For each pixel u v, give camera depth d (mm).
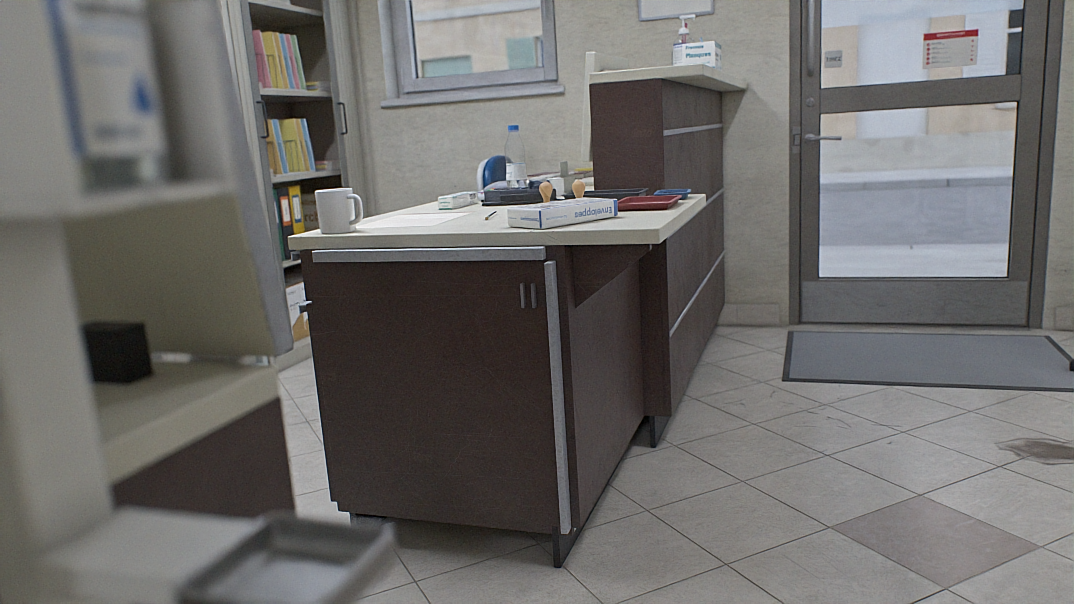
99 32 350
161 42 408
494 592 1689
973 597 1565
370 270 1755
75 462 438
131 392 687
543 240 1613
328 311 1812
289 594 393
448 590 1707
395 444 1833
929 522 1857
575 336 1679
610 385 1972
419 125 4028
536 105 3815
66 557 413
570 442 1691
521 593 1679
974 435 2326
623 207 1869
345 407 1855
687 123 2592
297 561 424
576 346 1687
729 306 3720
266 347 748
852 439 2354
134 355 715
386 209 4189
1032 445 2234
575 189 1863
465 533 1947
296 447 2574
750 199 3596
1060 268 3268
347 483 1900
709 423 2549
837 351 3206
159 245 745
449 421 1774
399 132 4071
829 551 1762
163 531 434
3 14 316
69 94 346
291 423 2800
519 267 1642
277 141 3572
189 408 641
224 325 755
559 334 1641
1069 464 2104
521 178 2376
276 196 3547
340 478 1903
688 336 2649
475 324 1702
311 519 434
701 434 2465
